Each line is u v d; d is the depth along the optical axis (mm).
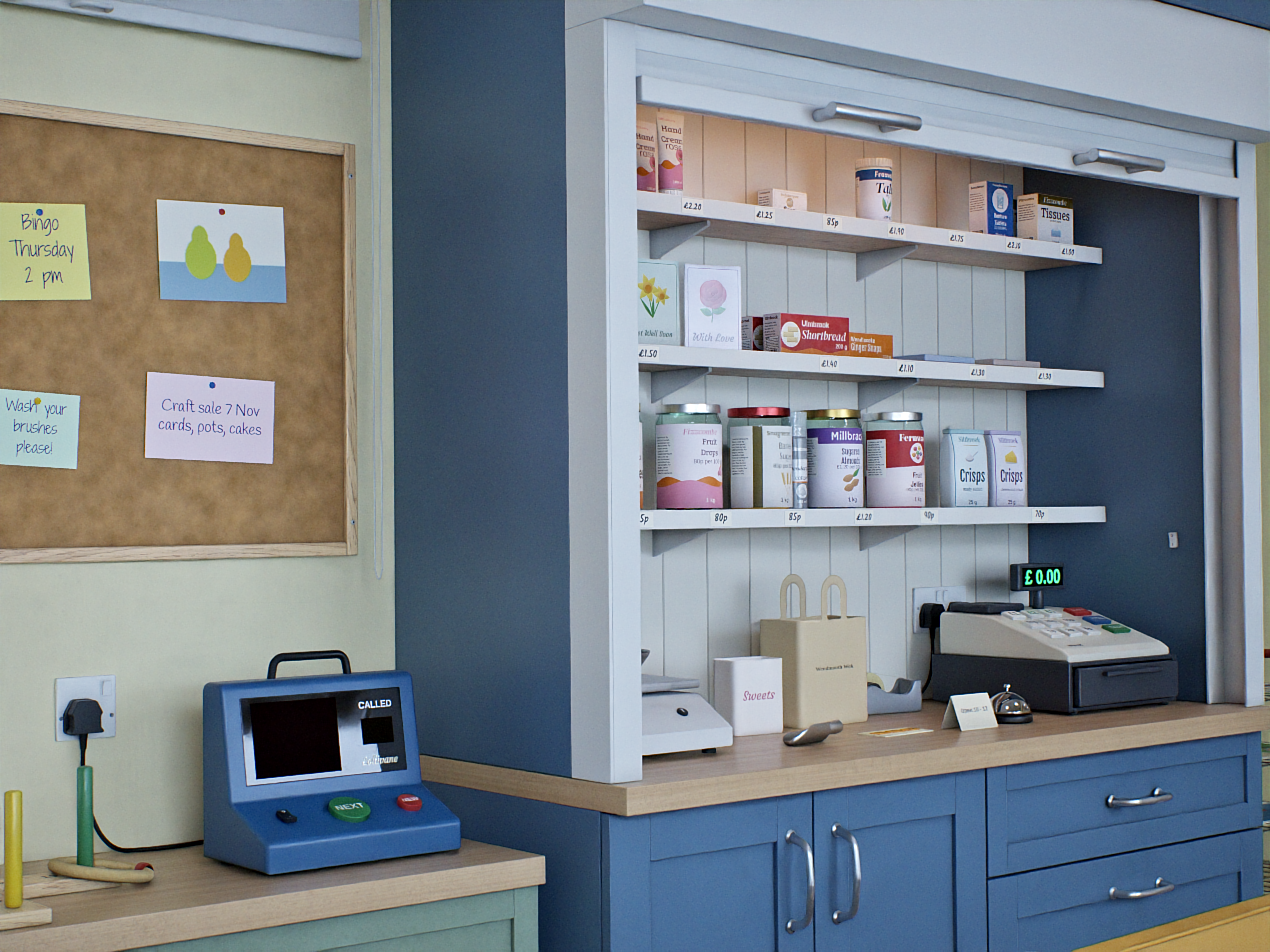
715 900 2743
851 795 2906
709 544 3418
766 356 3250
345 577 2971
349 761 2689
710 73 2769
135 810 2749
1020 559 3943
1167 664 3584
